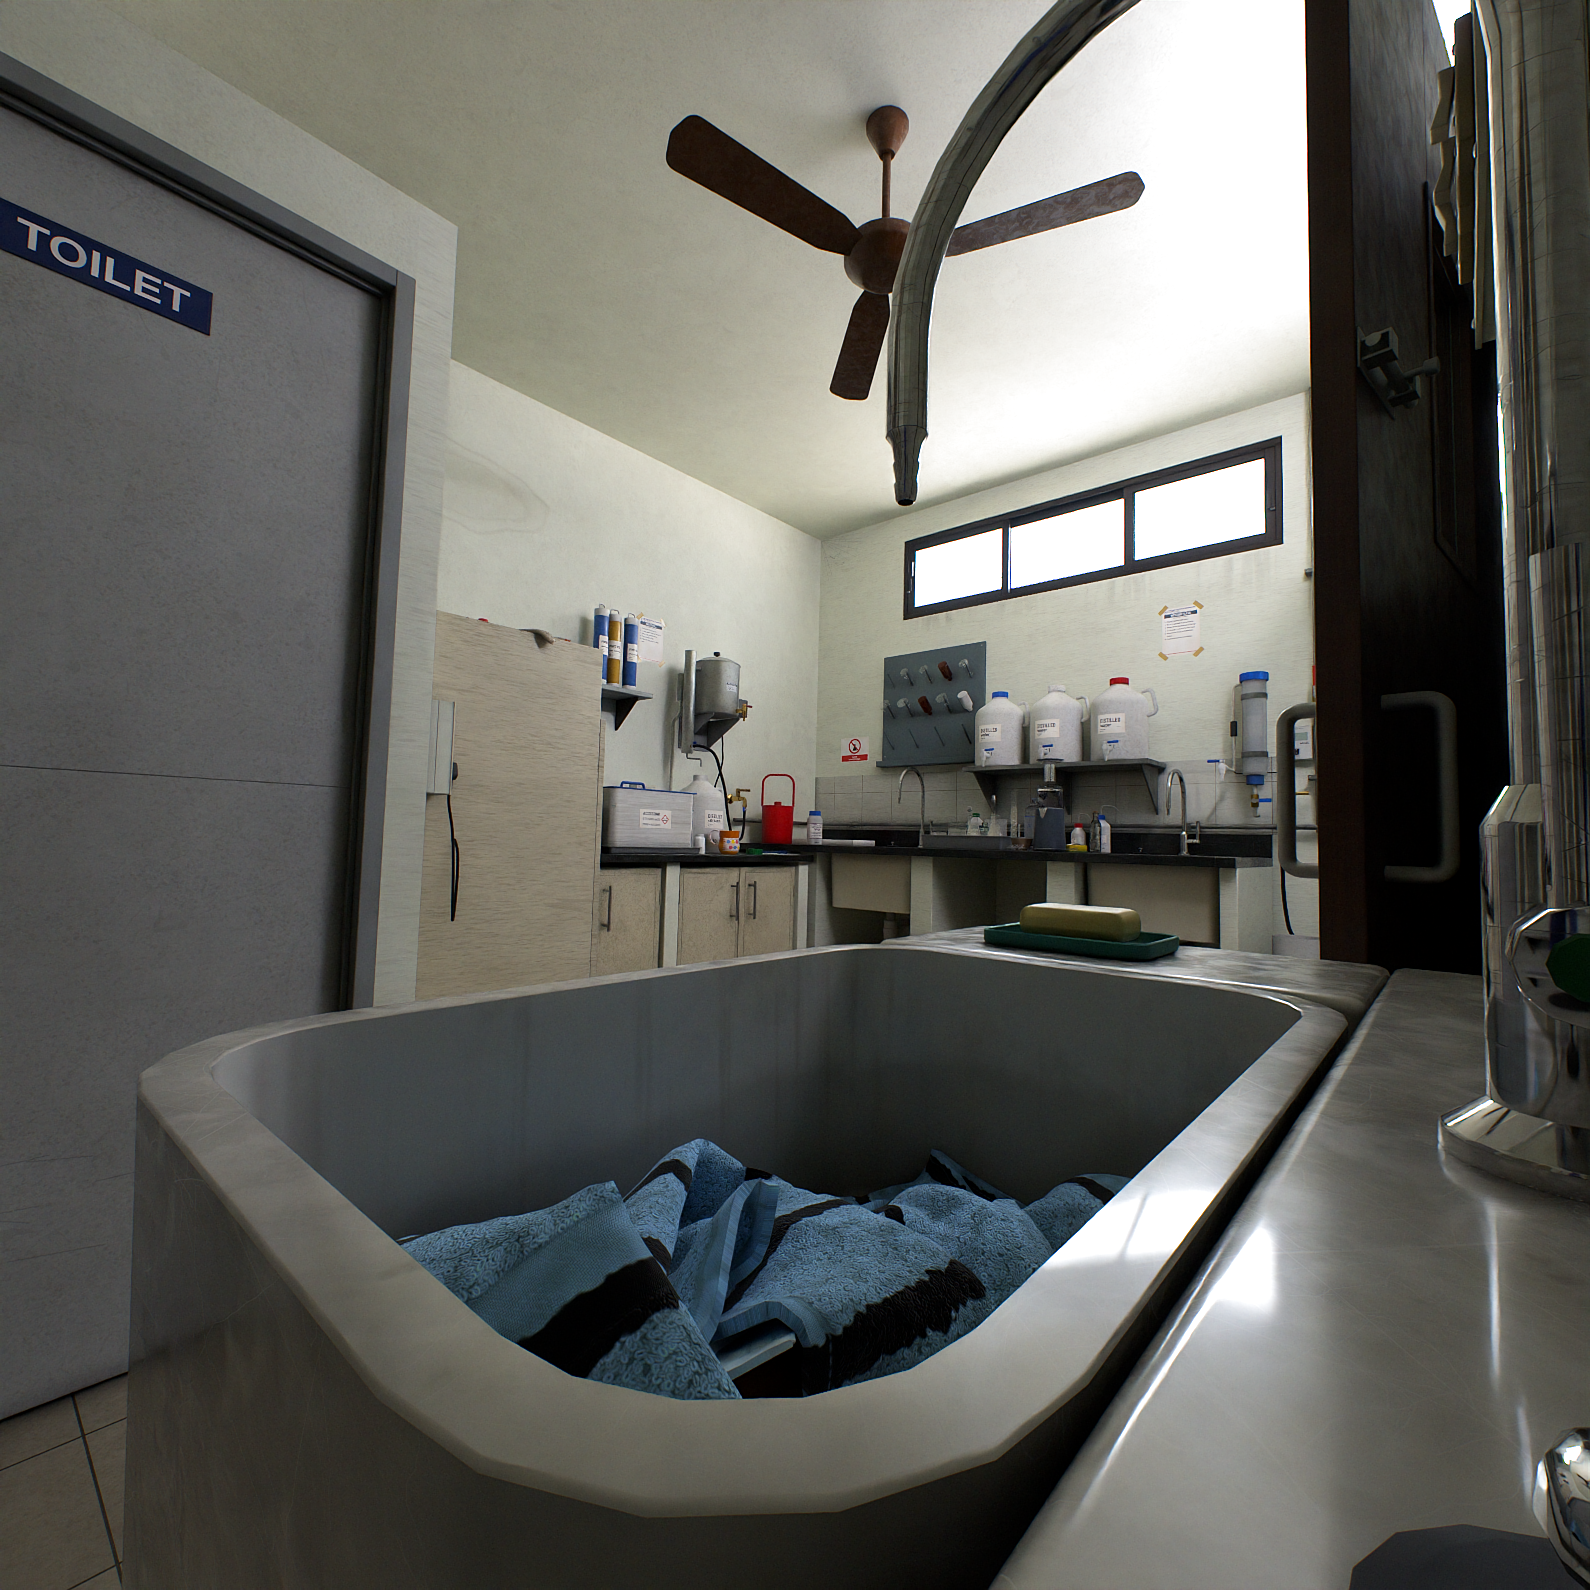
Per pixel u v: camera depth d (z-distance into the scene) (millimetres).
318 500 1514
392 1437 102
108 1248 1259
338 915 1525
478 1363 110
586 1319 168
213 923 1373
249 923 1414
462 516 2999
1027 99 310
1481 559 1122
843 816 4432
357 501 1568
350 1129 306
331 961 1514
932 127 1965
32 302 1215
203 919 1362
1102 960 524
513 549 3158
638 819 3041
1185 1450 97
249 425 1430
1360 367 701
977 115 314
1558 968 153
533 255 2435
